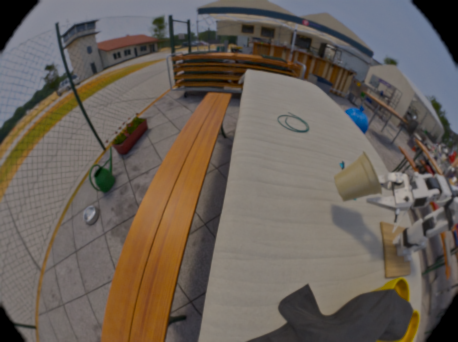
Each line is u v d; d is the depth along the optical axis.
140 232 0.532
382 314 0.071
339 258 0.226
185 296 0.730
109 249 0.852
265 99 0.680
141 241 0.509
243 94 0.715
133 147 1.588
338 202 0.313
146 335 0.278
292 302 0.180
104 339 0.209
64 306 0.411
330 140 0.490
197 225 1.047
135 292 0.379
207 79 2.224
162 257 0.480
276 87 0.862
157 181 0.700
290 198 0.320
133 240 0.507
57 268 0.602
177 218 0.585
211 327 0.157
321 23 2.084
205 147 0.868
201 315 0.663
